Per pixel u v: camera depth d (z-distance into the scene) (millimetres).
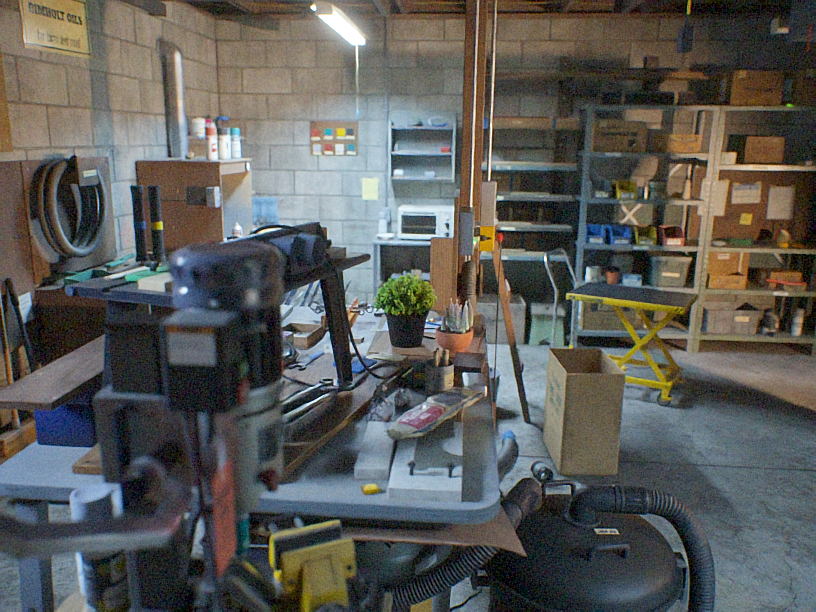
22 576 1427
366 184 5770
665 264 5291
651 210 5614
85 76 3733
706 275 5237
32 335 3314
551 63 5421
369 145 5698
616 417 3317
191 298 857
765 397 4455
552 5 5465
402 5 5093
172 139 4736
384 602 1201
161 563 995
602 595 1605
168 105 4771
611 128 5114
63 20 3509
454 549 1966
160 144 4669
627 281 5366
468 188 3016
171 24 4780
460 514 1287
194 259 848
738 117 5390
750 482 3336
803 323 5623
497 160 5631
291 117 5700
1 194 3061
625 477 3372
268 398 927
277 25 5540
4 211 3085
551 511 1848
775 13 5201
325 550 1031
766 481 3348
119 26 4075
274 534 1062
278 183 5838
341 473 1417
